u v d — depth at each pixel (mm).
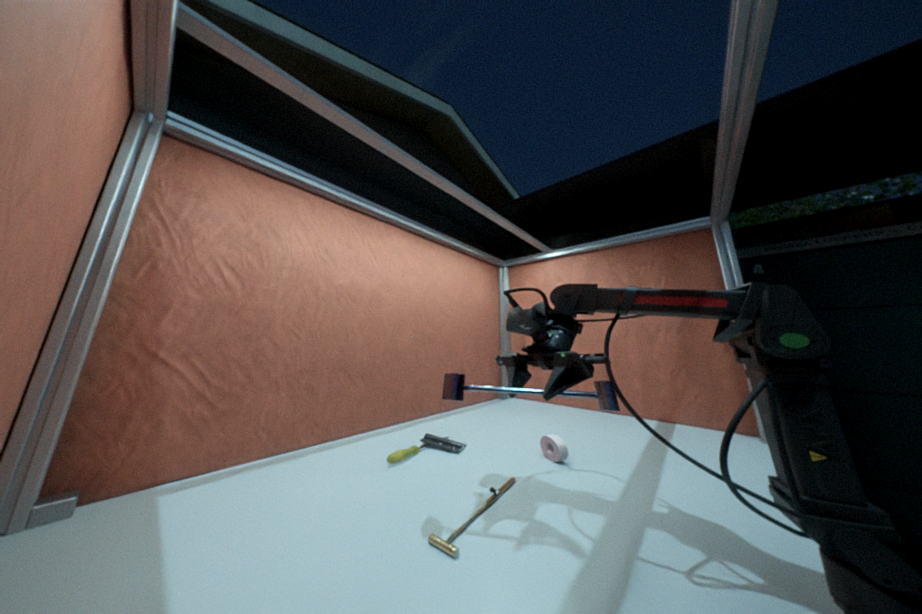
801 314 319
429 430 843
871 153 1259
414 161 706
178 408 538
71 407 449
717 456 676
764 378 328
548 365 410
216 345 595
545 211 1705
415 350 1013
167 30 387
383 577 314
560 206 1641
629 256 1158
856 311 954
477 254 1337
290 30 956
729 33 397
